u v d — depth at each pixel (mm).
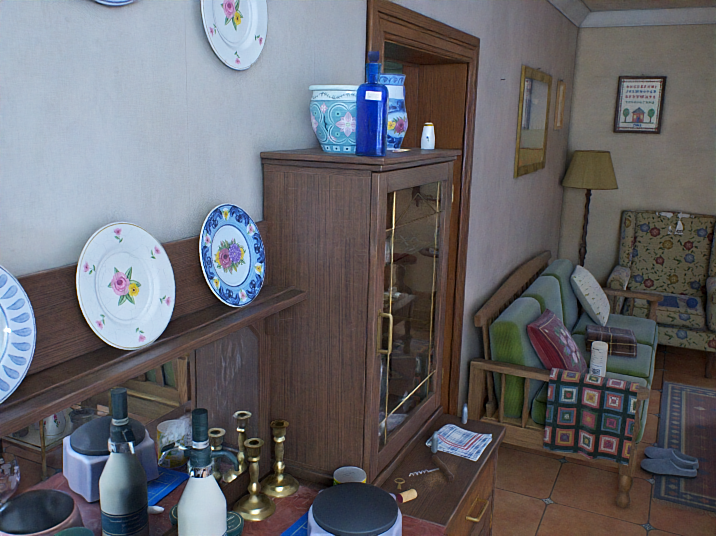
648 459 3622
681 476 3538
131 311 1216
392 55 2737
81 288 1109
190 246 1390
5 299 990
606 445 3267
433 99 3140
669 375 4995
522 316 3590
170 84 1330
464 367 3601
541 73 4440
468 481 1746
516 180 4230
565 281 4656
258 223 1608
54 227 1120
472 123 3161
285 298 1555
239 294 1482
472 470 1802
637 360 4001
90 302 1123
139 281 1242
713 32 5288
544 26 4469
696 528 3113
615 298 5011
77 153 1145
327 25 1865
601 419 3209
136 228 1233
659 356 5396
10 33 1009
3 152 1021
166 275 1288
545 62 4633
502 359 3472
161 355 1178
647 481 3510
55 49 1083
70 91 1118
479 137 3363
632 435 3186
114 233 1187
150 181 1311
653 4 5168
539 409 3435
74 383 1044
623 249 5482
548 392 3290
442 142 3157
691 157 5507
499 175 3820
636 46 5538
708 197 5504
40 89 1066
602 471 3599
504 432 2049
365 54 2099
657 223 5507
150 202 1317
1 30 995
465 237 3273
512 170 4099
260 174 1650
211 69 1438
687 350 5556
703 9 5218
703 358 5376
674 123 5517
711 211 5513
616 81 5648
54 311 1099
